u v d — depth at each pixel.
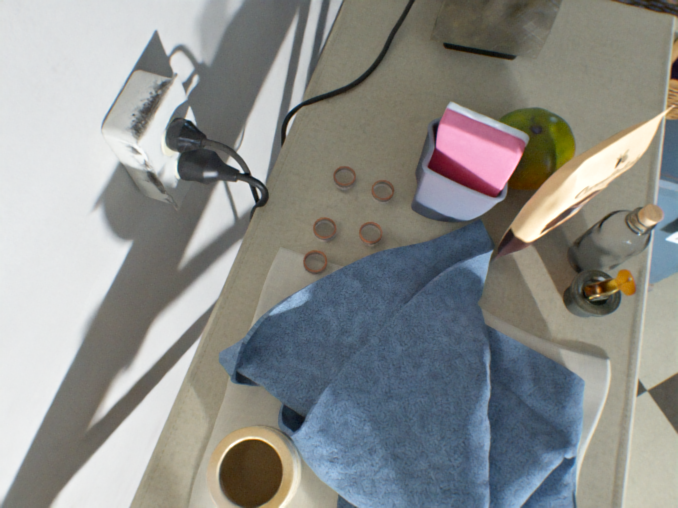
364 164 0.504
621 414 0.423
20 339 0.368
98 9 0.341
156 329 0.613
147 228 0.509
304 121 0.521
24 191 0.326
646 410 1.238
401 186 0.496
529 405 0.415
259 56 0.670
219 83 0.571
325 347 0.414
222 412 0.417
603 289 0.429
